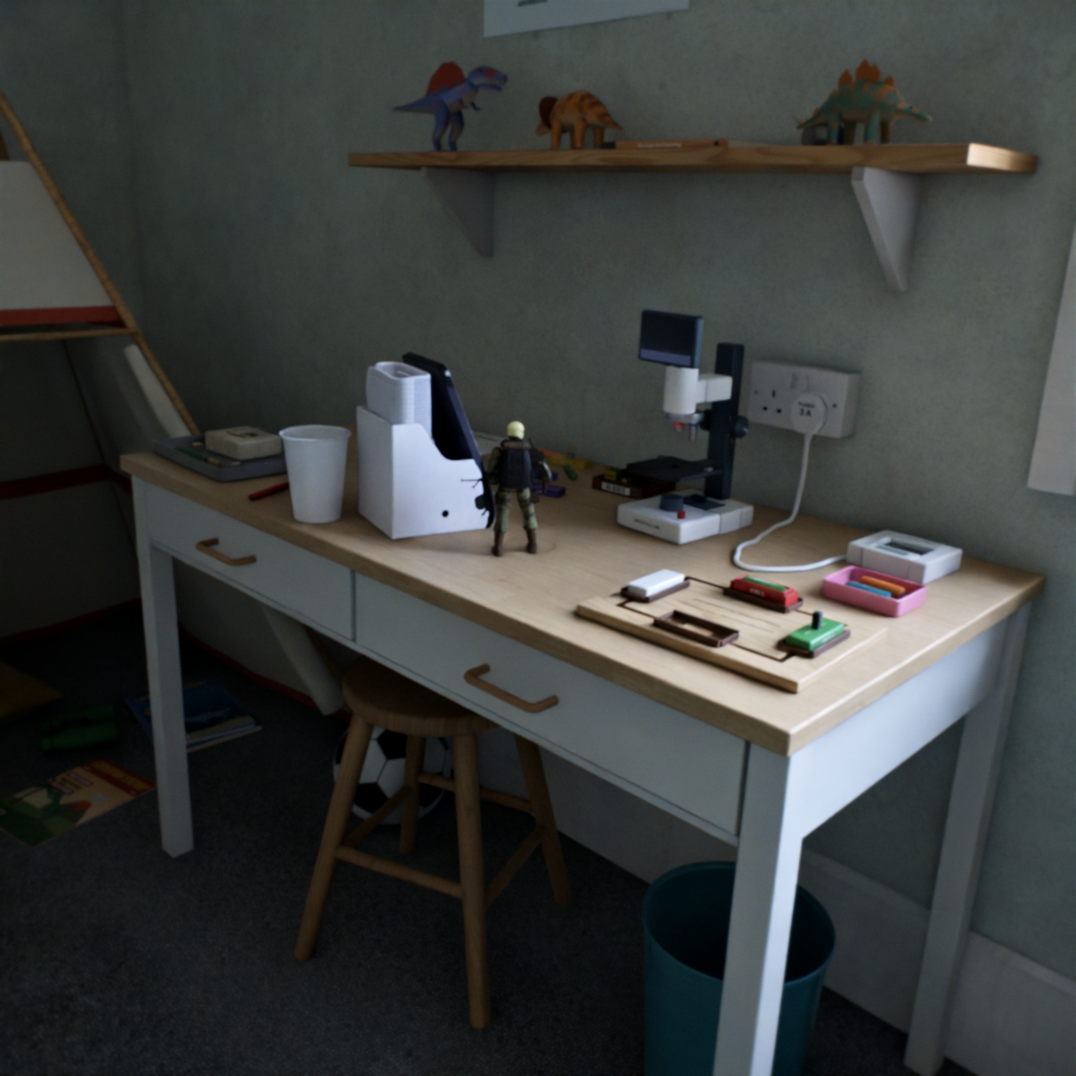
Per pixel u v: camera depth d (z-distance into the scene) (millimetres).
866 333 1342
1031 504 1237
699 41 1432
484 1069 1388
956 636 1043
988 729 1245
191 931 1627
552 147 1505
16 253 1854
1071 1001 1305
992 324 1229
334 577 1269
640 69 1508
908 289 1292
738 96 1406
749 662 917
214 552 1406
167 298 2646
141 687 2428
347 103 1992
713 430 1361
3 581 2481
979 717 1250
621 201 1578
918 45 1228
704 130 1453
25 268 1862
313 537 1258
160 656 1694
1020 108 1163
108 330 1937
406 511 1248
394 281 1995
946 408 1287
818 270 1372
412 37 1831
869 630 999
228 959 1571
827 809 950
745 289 1455
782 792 854
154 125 2525
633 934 1659
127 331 1961
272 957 1578
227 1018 1458
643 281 1577
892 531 1276
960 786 1284
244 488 1451
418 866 1809
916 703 1051
